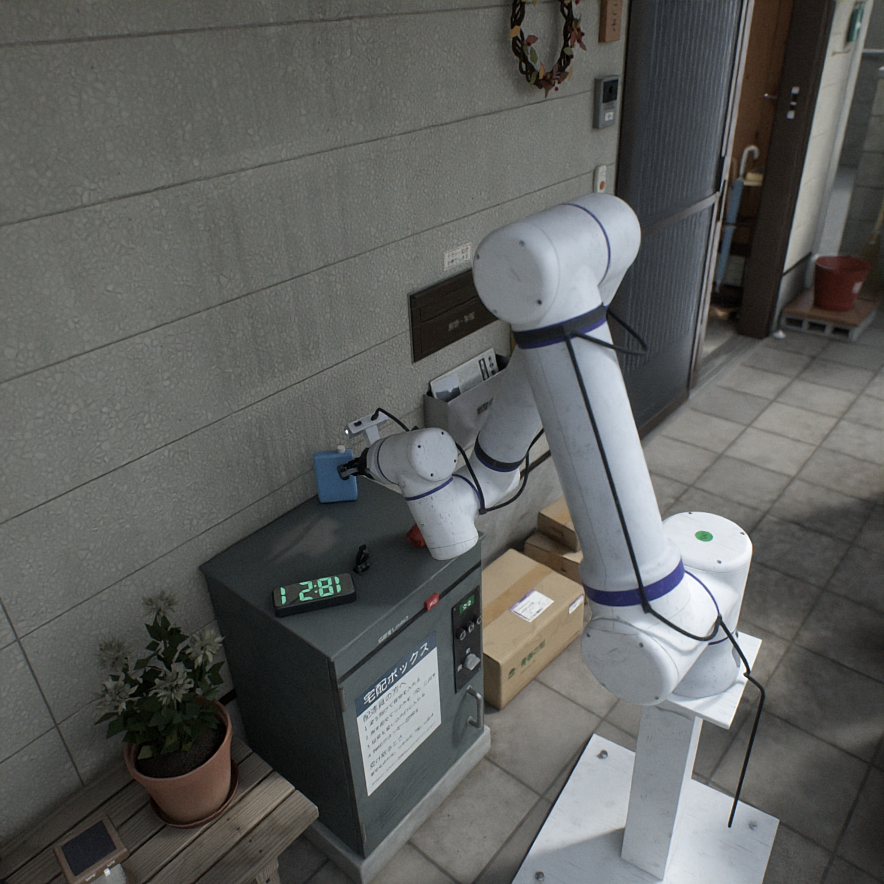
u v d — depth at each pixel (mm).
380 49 1547
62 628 1398
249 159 1394
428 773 1799
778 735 2026
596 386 1049
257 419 1600
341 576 1505
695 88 2771
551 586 2285
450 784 1901
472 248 1978
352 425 1521
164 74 1227
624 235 1090
